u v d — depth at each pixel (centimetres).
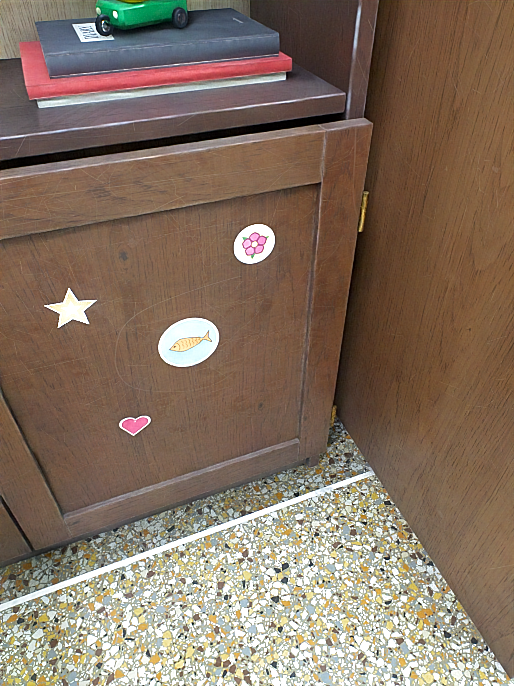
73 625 69.2
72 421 58.8
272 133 46.1
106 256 47.3
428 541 75.0
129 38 47.4
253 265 54.3
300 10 52.0
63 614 70.3
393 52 55.5
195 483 74.2
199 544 77.6
